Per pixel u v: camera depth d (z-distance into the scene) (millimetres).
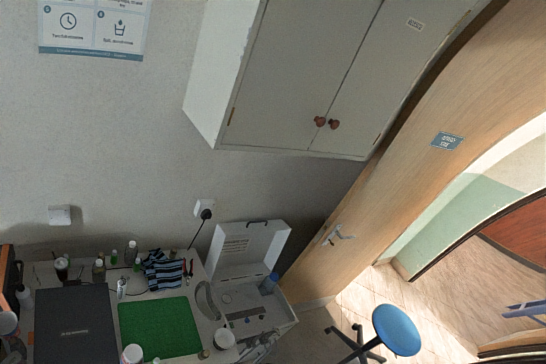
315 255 1405
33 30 609
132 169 1010
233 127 665
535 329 2209
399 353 1398
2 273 863
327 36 537
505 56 722
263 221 1329
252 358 1691
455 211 2101
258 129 688
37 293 1063
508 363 1072
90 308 1063
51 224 1050
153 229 1282
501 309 2535
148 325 1070
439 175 1159
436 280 2697
